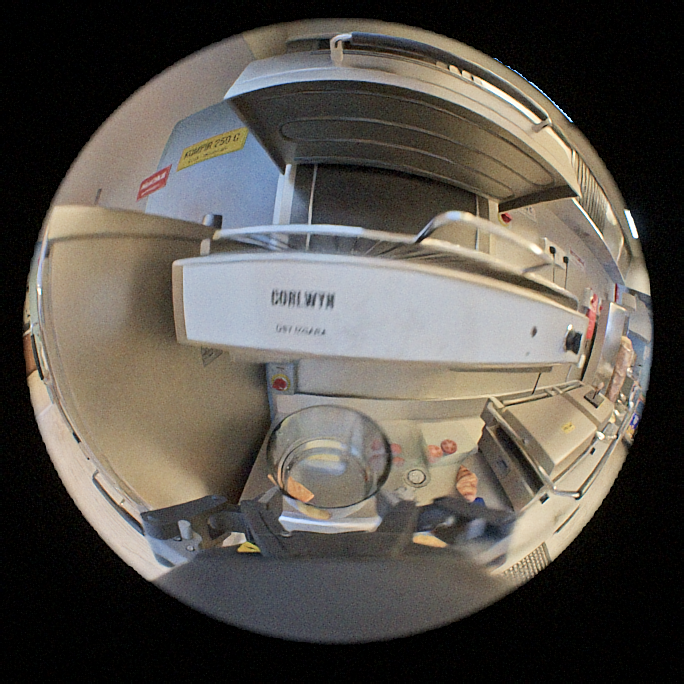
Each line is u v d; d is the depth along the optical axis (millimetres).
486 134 141
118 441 97
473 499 303
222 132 412
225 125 400
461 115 124
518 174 187
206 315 160
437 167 314
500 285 146
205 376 309
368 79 89
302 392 672
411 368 645
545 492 173
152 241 154
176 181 466
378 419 682
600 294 484
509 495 257
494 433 436
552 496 174
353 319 158
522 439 306
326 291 153
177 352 234
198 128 384
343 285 151
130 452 111
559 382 668
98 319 92
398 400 659
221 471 320
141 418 147
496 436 422
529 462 256
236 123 402
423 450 529
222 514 59
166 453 177
